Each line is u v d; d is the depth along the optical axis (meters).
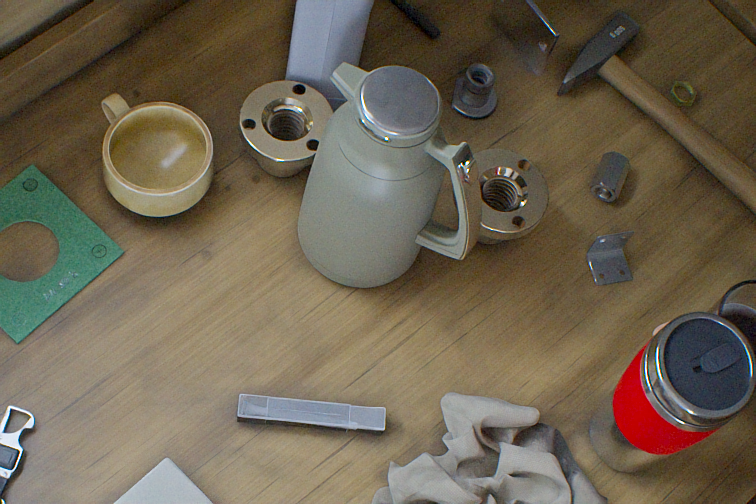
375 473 0.956
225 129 1.050
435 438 0.966
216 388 0.975
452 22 1.096
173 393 0.972
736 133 1.070
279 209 1.027
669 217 1.038
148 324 0.990
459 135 1.056
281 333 0.991
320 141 0.883
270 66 1.073
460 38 1.090
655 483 0.959
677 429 0.823
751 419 0.979
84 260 1.004
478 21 1.097
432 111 0.807
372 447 0.963
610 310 1.007
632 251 1.025
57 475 0.949
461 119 1.061
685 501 0.955
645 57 1.093
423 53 1.083
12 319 0.986
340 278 0.986
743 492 0.958
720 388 0.802
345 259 0.952
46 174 1.032
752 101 1.083
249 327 0.992
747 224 1.039
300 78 1.004
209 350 0.985
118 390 0.972
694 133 1.041
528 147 1.055
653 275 1.019
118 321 0.991
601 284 1.012
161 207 0.981
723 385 0.803
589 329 1.000
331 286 1.005
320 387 0.977
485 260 1.017
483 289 1.009
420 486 0.918
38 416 0.963
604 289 1.013
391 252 0.936
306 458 0.958
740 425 0.977
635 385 0.841
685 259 1.025
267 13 1.092
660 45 1.098
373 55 1.080
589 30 1.100
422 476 0.920
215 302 0.998
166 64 1.071
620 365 0.991
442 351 0.990
